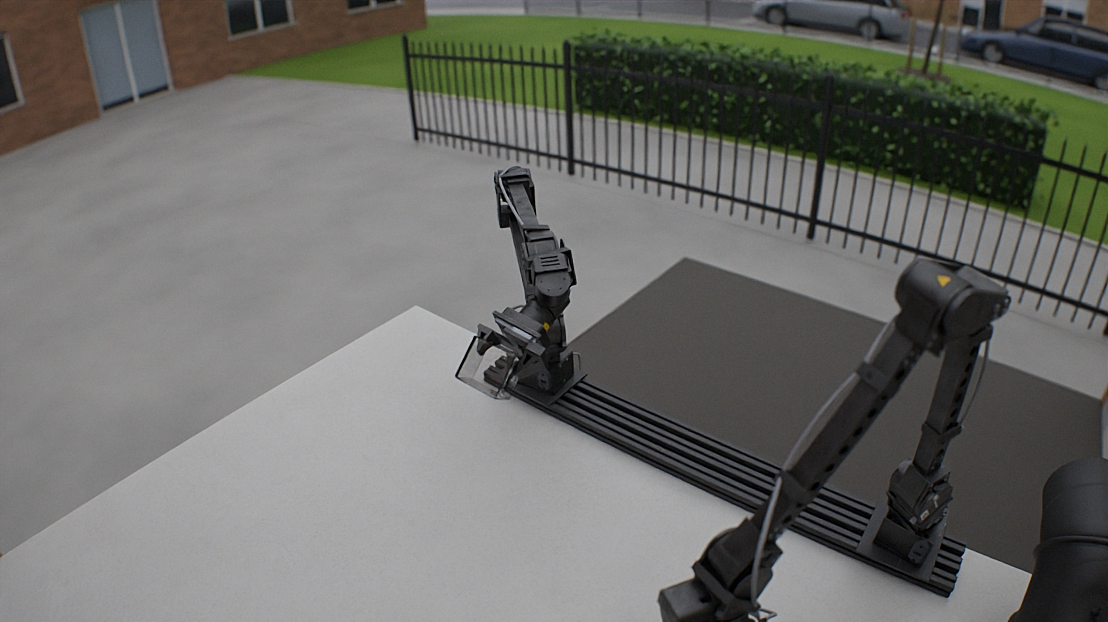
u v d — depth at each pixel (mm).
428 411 1343
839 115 4989
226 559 982
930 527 915
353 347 1562
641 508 1092
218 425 1300
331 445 1251
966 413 740
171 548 991
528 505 1109
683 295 3338
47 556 932
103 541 985
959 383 704
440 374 1457
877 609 858
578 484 1150
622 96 6378
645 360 2859
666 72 5917
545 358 1004
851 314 3108
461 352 1530
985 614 809
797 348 2879
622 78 6221
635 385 2707
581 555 1008
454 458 1218
